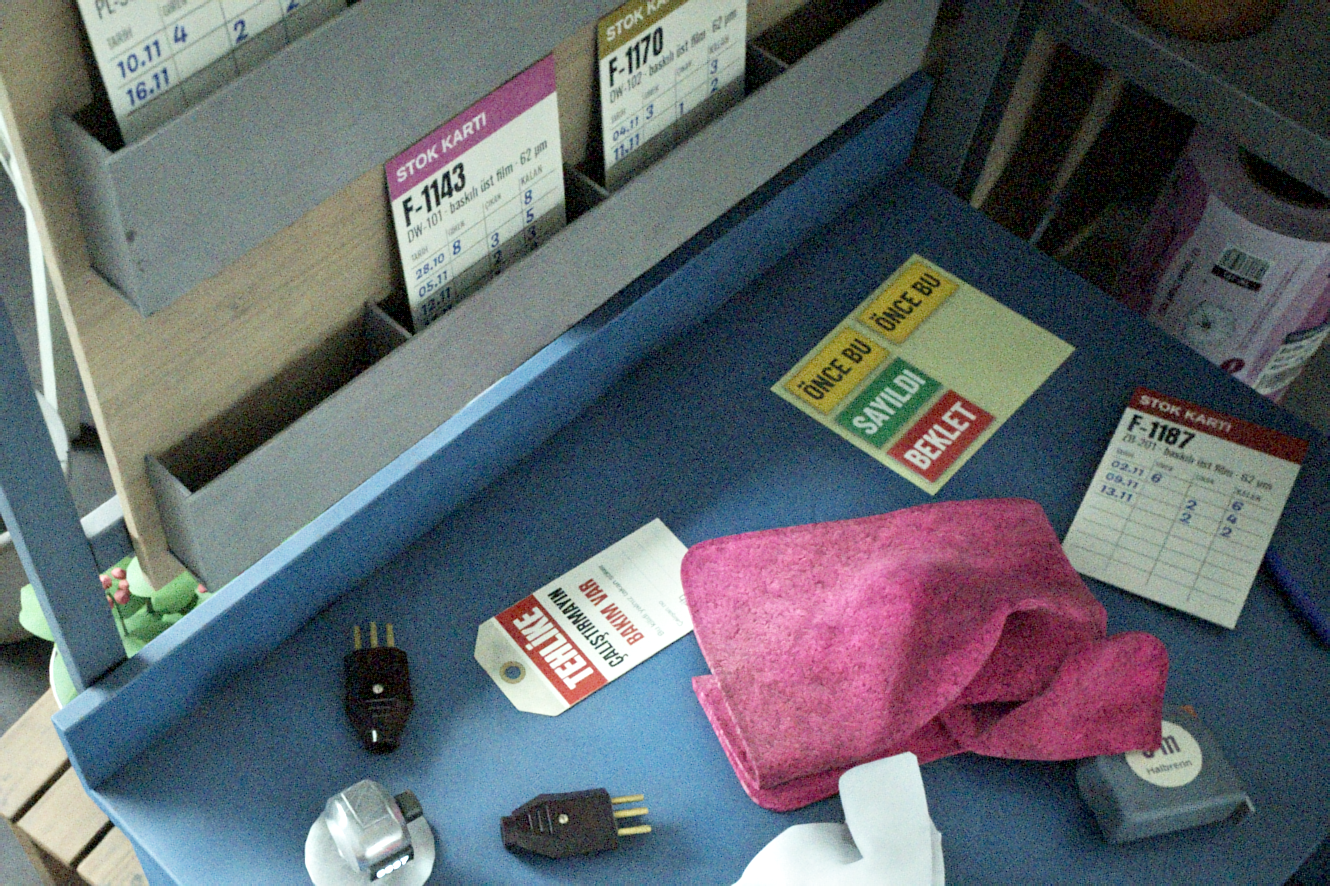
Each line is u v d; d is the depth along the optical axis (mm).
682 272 961
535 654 914
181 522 732
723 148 825
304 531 874
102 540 759
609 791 873
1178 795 824
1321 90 960
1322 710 886
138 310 596
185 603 1199
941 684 842
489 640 919
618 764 881
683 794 871
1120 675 835
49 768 1498
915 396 994
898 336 1017
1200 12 965
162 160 547
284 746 891
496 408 912
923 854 789
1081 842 852
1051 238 1696
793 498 962
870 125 1012
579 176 787
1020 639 851
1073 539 941
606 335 947
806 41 884
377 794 812
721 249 978
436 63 615
